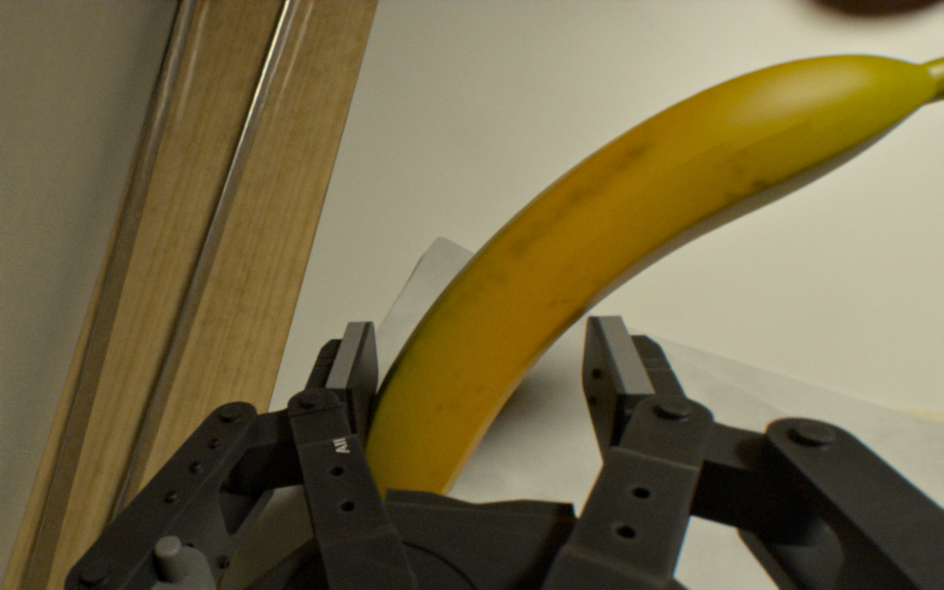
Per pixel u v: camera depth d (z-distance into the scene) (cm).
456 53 24.2
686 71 21.9
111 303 25.5
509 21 23.9
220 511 12.4
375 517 9.4
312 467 10.8
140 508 11.5
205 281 24.3
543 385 21.1
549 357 21.2
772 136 12.6
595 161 13.9
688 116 13.2
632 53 22.5
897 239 19.4
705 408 10.8
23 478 25.0
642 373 12.2
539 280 13.9
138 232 26.5
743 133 12.7
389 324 22.9
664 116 13.4
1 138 19.4
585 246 13.6
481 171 23.1
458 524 9.7
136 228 26.2
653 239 13.4
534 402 21.0
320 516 9.7
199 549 11.8
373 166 24.3
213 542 12.3
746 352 19.9
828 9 21.1
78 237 24.8
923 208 19.3
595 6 23.1
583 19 23.2
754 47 21.5
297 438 12.4
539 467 20.6
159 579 10.8
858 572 8.3
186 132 26.8
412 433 14.8
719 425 11.1
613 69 22.6
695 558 19.1
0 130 19.3
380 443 15.2
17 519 25.3
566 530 9.2
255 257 24.9
